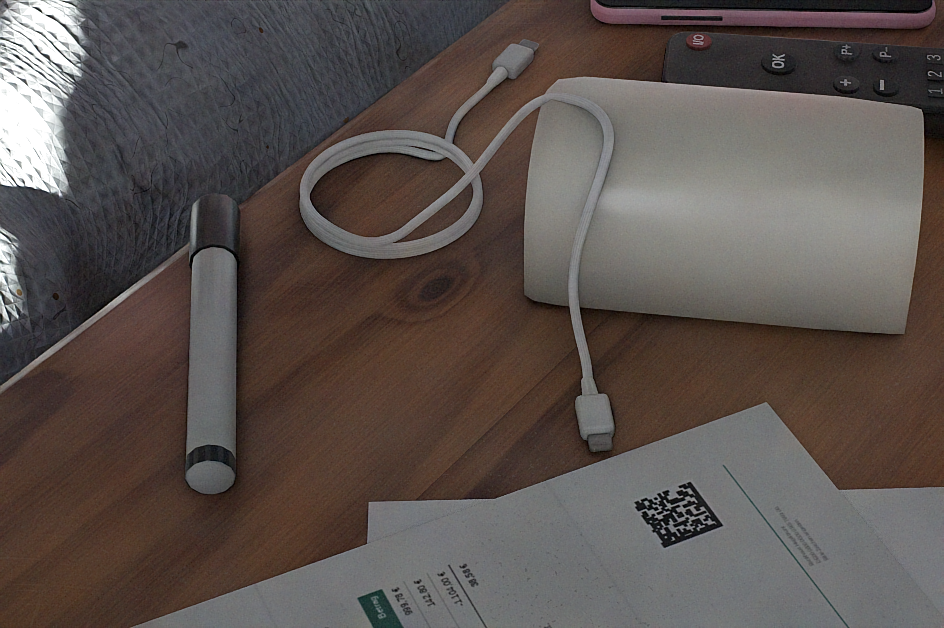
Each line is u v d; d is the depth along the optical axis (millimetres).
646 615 635
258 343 736
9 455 696
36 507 677
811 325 728
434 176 808
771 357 725
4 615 642
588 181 714
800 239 706
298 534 666
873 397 708
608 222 715
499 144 762
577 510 669
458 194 799
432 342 735
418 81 857
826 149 711
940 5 893
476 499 675
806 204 704
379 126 834
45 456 695
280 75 981
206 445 674
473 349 731
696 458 686
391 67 1039
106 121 908
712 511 667
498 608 638
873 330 726
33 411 712
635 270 724
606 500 672
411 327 741
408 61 1045
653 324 739
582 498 673
